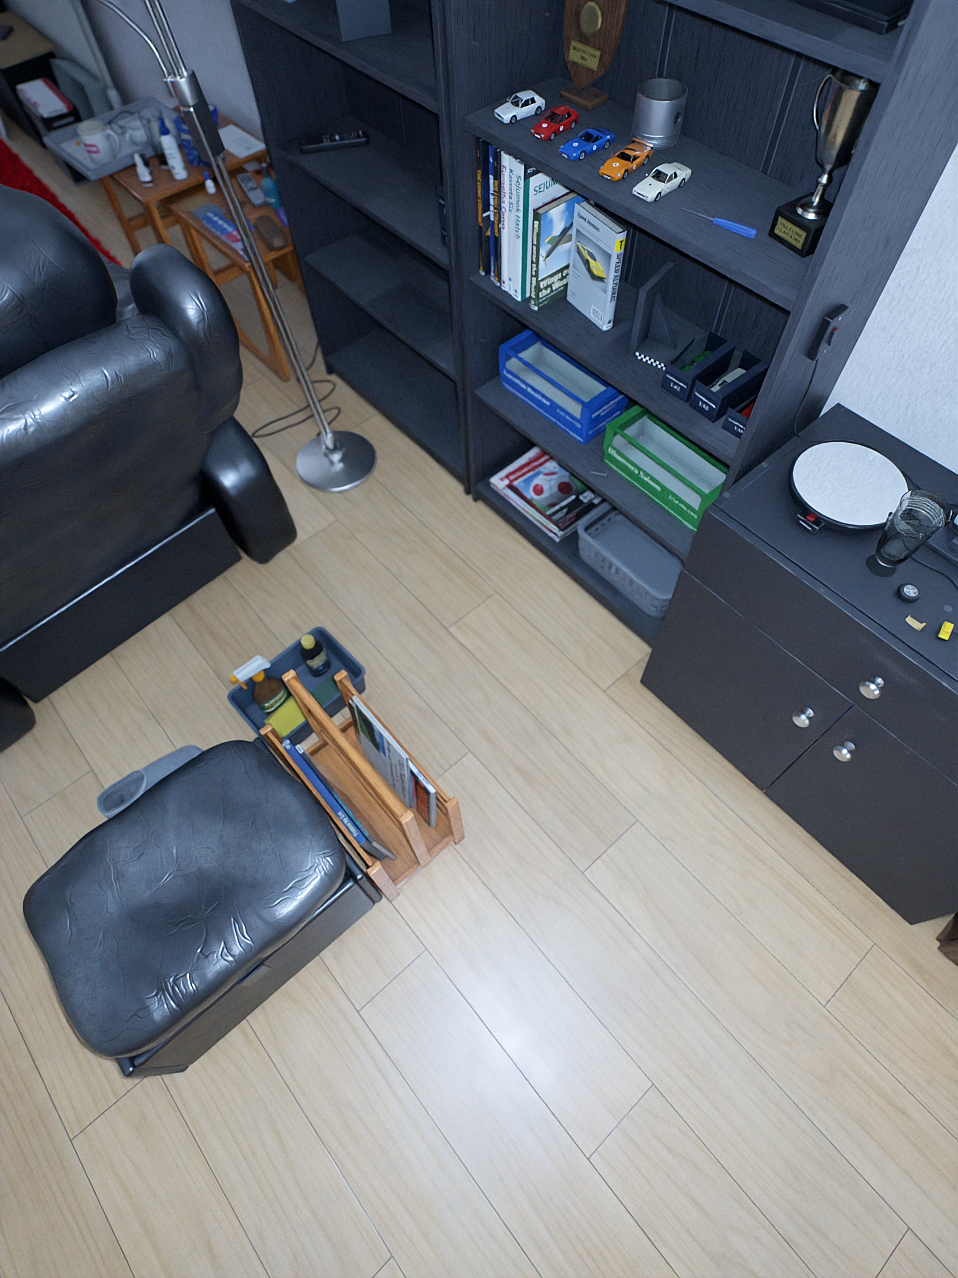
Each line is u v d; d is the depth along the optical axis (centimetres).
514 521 210.9
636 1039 148.8
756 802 174.0
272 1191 136.9
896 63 76.0
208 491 188.8
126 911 127.8
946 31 76.7
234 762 141.1
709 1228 133.0
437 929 160.4
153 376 124.7
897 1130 140.2
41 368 115.5
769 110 113.3
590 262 141.8
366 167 184.0
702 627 145.9
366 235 223.5
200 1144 140.9
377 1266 131.1
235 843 133.1
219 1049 149.2
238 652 198.0
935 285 111.4
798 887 163.7
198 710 189.1
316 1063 147.6
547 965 156.3
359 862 168.3
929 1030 148.8
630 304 153.4
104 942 125.0
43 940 125.8
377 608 204.6
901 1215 133.5
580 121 129.8
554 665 194.2
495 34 125.2
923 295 113.6
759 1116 141.7
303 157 187.1
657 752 181.0
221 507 190.0
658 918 160.8
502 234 146.5
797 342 107.2
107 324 128.6
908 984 153.2
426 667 194.6
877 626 111.0
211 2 221.9
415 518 221.4
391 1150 139.9
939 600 113.1
